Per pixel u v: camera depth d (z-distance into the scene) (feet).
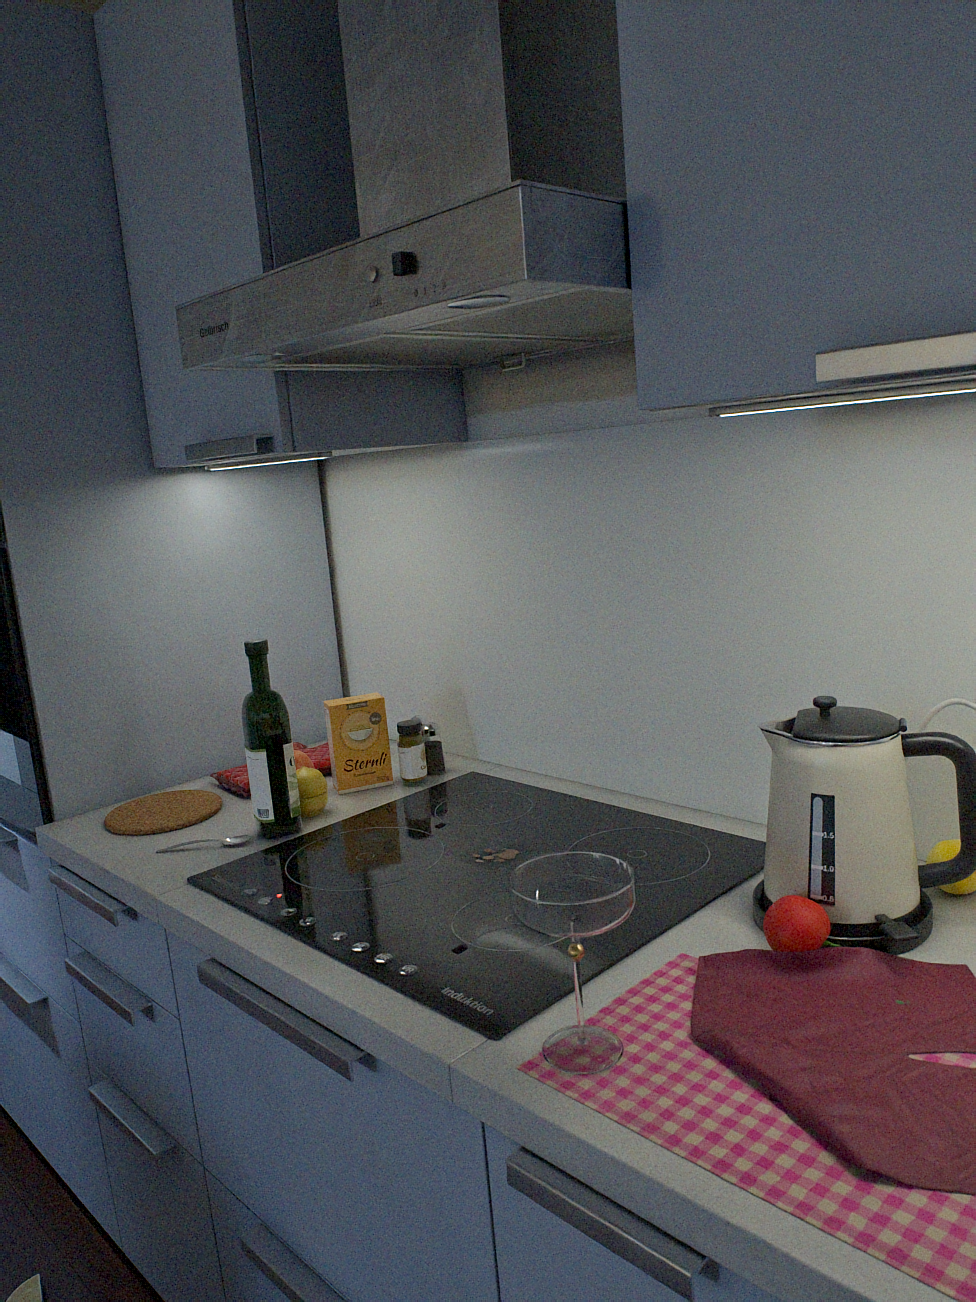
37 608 4.993
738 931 3.390
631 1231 2.294
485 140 3.383
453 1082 2.773
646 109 2.791
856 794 3.113
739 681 4.264
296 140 4.338
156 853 4.568
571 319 3.633
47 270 4.890
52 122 4.845
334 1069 3.142
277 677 6.022
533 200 2.643
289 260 4.364
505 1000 3.048
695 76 2.664
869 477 3.682
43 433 4.943
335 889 3.971
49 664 5.058
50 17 4.794
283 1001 3.446
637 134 2.827
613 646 4.737
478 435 5.146
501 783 5.112
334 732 5.133
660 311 2.887
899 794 3.161
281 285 3.452
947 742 3.146
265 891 4.007
